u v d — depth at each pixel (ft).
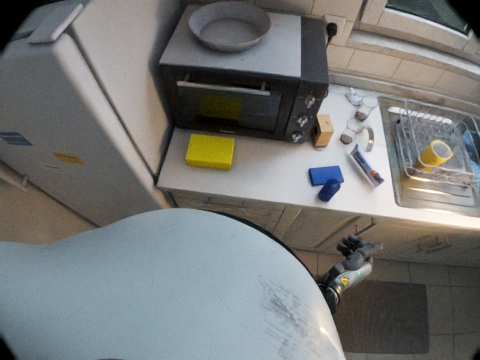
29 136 1.850
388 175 2.797
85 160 2.135
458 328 4.691
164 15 2.249
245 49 2.187
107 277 0.194
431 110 3.290
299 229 3.796
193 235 0.258
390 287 5.053
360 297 4.958
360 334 4.652
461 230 3.034
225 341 0.173
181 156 2.797
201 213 0.319
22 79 1.258
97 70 1.454
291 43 2.289
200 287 0.205
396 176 2.787
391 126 3.110
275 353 0.186
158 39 2.231
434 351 4.506
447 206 2.650
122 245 0.238
